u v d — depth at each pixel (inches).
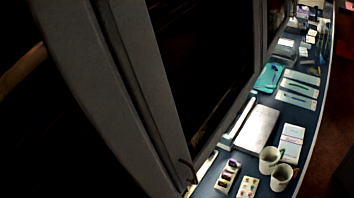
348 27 133.11
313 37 71.05
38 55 12.59
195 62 24.77
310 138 44.36
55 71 10.25
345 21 140.07
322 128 81.90
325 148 75.21
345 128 78.34
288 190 37.69
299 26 72.48
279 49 62.58
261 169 40.86
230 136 44.21
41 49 13.20
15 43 10.15
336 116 83.88
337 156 71.05
